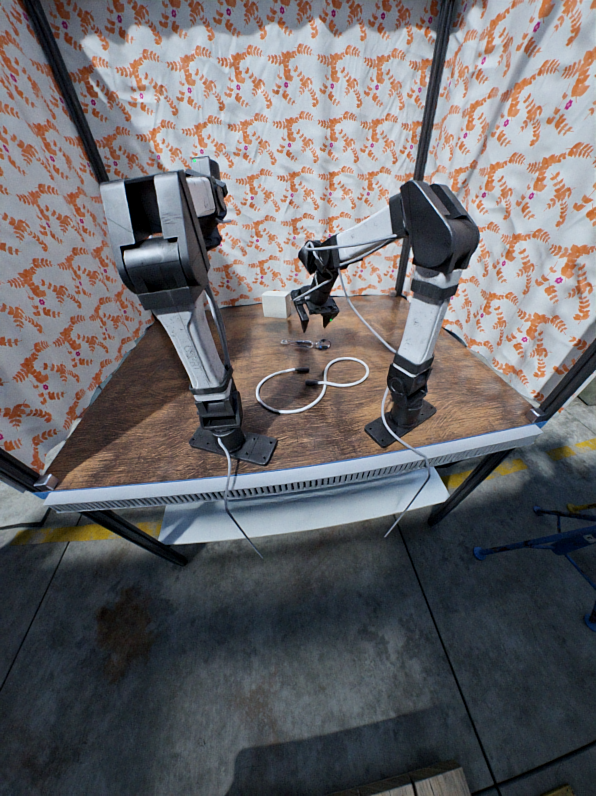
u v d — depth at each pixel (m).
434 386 0.643
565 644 0.689
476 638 0.740
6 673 0.677
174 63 0.579
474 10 0.487
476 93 0.547
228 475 0.447
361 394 0.631
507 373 0.666
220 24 0.538
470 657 0.703
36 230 0.500
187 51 0.564
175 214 0.222
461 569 0.918
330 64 0.625
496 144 0.531
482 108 0.551
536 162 0.459
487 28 0.469
